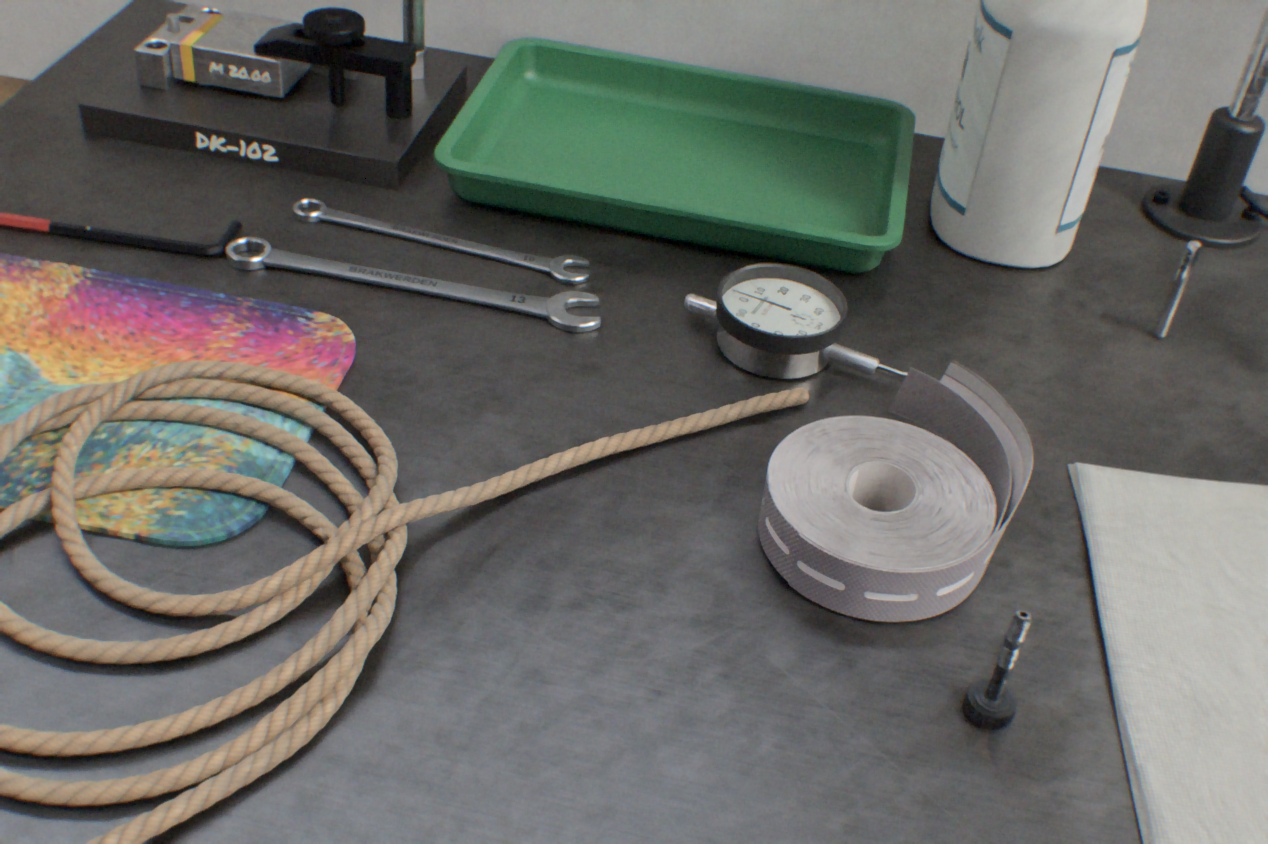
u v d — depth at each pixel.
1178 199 0.778
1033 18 0.640
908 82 0.809
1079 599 0.537
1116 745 0.484
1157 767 0.474
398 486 0.550
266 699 0.465
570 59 0.810
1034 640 0.519
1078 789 0.468
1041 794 0.465
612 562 0.529
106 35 0.822
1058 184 0.685
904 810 0.455
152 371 0.561
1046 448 0.607
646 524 0.547
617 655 0.494
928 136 0.821
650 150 0.769
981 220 0.704
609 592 0.517
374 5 0.845
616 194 0.687
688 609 0.514
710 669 0.493
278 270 0.655
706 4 0.805
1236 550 0.562
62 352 0.590
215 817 0.429
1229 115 0.736
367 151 0.715
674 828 0.442
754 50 0.816
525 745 0.461
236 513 0.526
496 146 0.756
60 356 0.588
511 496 0.552
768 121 0.805
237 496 0.533
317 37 0.714
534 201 0.703
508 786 0.448
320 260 0.657
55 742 0.436
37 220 0.659
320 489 0.545
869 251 0.683
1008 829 0.453
